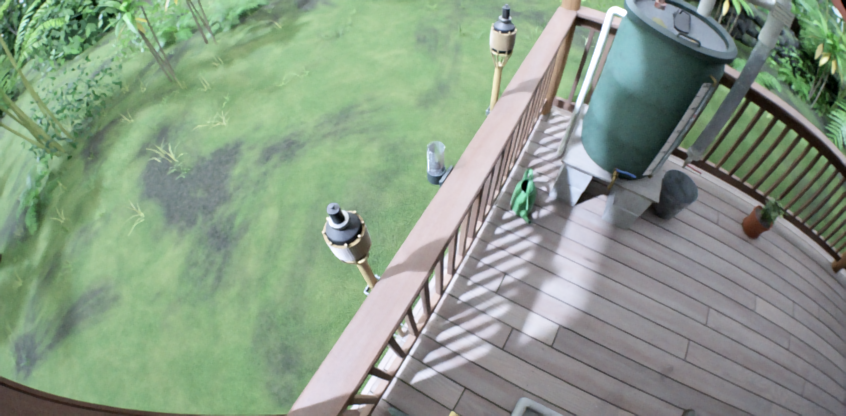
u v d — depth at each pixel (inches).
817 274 59.70
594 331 66.95
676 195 78.88
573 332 67.63
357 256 29.51
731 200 79.14
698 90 43.98
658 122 52.46
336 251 28.45
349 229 27.35
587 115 69.37
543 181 89.39
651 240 76.44
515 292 73.98
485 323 71.03
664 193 73.47
